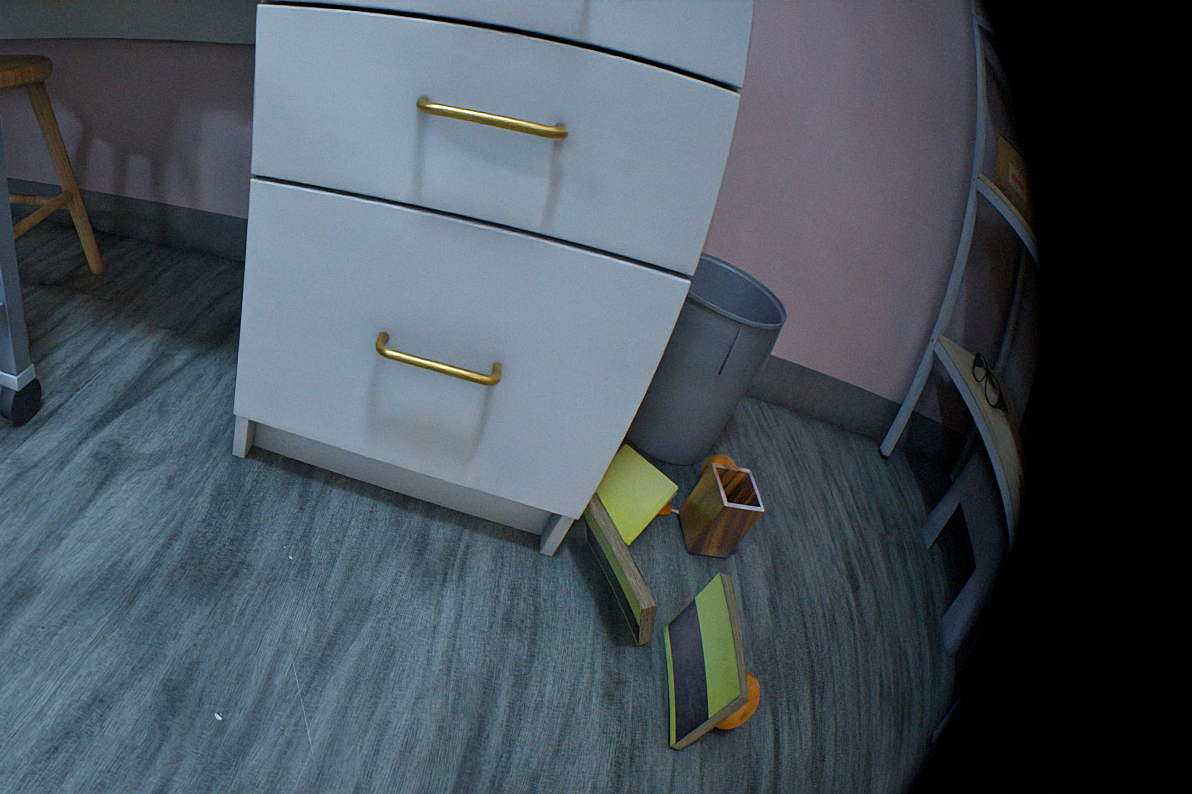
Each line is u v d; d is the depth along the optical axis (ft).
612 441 1.628
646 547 1.926
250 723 1.608
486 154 1.509
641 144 1.244
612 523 1.712
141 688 1.734
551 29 1.255
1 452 2.700
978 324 1.046
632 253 1.378
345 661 1.761
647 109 1.195
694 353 2.042
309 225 1.908
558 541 1.949
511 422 1.815
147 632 1.913
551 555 1.990
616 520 2.009
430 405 1.959
